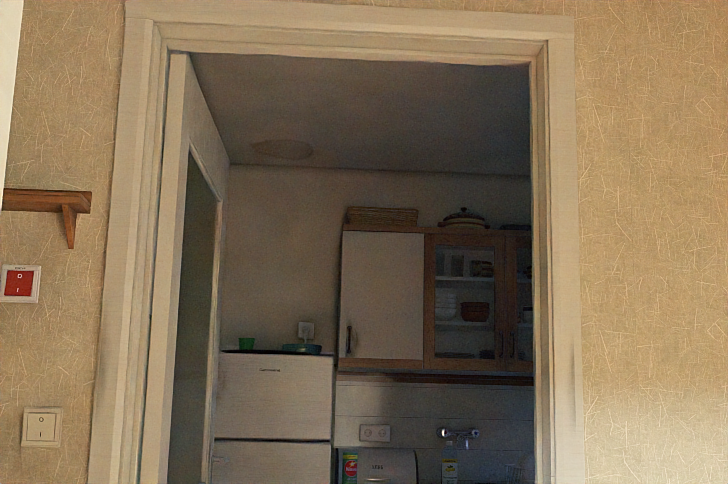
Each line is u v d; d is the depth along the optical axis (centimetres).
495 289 440.6
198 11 209.8
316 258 469.5
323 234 472.3
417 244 442.5
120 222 198.8
